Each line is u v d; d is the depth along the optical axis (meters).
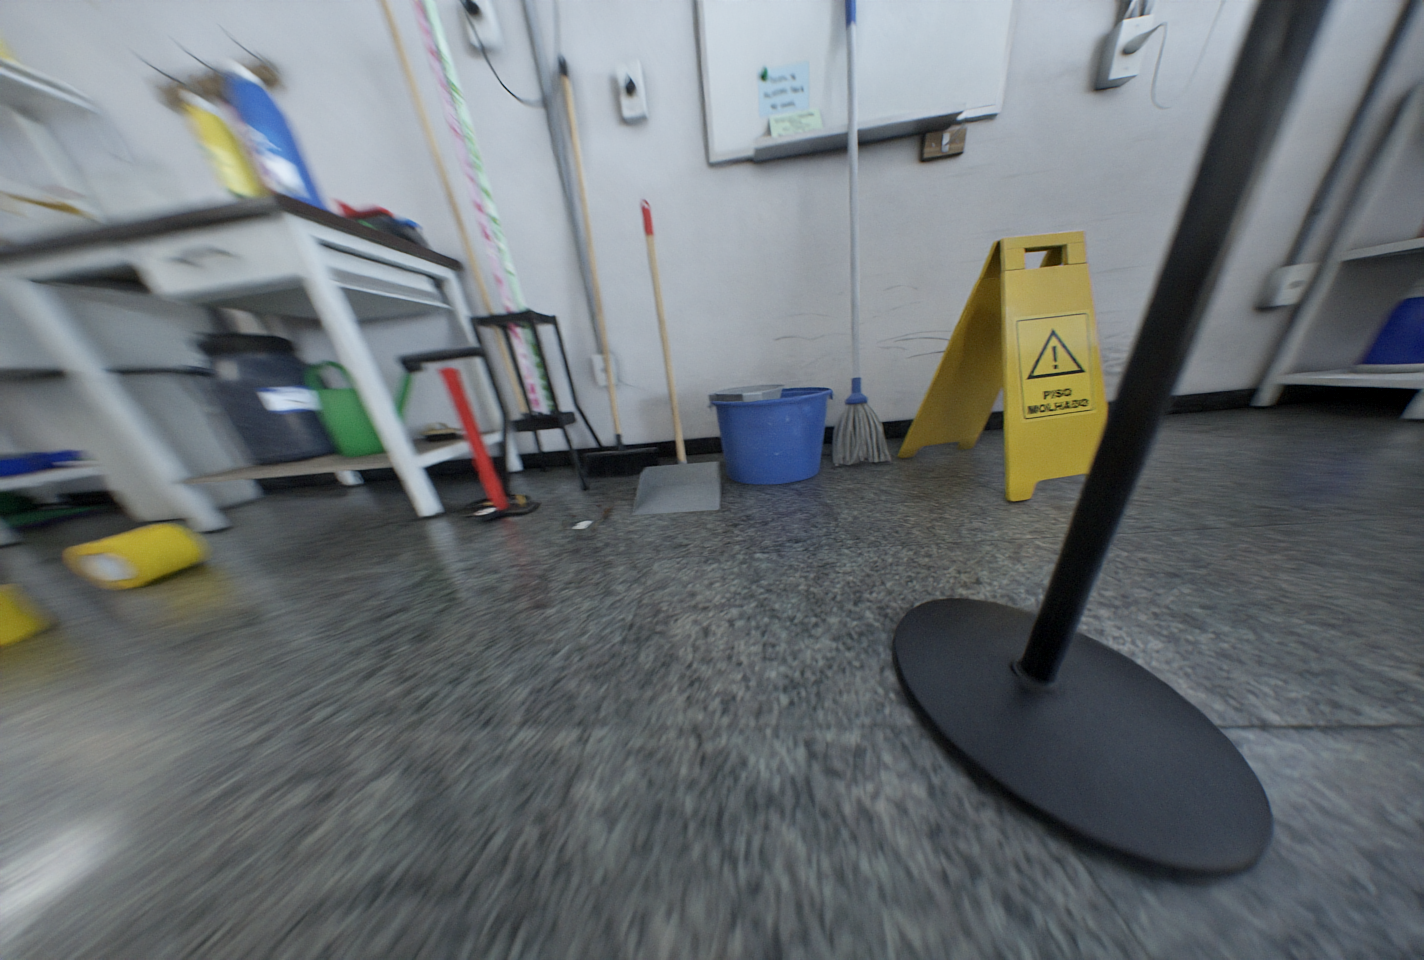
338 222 0.769
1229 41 0.837
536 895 0.234
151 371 1.185
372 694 0.409
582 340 1.213
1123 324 1.084
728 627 0.451
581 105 0.965
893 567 0.535
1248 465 0.739
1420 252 0.968
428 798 0.297
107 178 1.111
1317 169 0.915
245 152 0.720
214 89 0.992
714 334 1.176
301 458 1.090
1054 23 0.845
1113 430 0.226
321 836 0.279
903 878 0.223
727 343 1.185
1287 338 1.051
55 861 0.282
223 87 0.989
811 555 0.591
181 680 0.465
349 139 1.031
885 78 0.890
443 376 0.806
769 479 0.933
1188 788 0.235
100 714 0.423
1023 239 0.668
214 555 0.878
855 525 0.674
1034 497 0.705
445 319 1.216
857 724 0.317
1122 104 0.892
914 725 0.311
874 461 0.991
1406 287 1.001
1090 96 0.890
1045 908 0.205
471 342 1.172
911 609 0.426
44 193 1.141
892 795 0.265
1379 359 0.957
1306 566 0.443
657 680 0.386
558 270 1.131
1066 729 0.275
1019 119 0.916
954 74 0.879
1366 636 0.345
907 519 0.675
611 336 1.201
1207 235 0.177
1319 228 0.962
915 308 1.105
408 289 0.992
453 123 0.807
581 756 0.317
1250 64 0.157
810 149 0.953
